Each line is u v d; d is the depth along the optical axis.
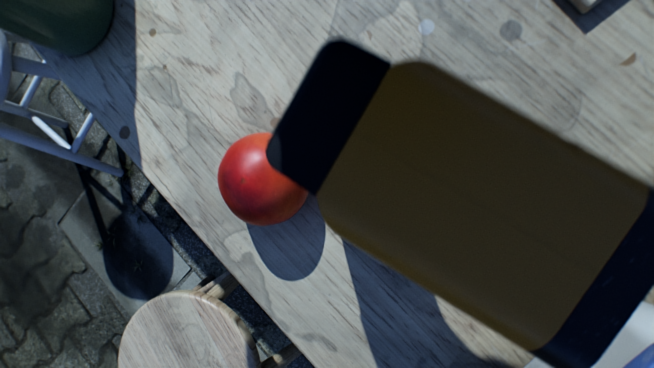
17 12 0.211
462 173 0.066
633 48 0.187
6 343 1.299
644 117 0.186
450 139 0.066
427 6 0.212
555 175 0.064
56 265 1.243
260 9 0.237
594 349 0.065
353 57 0.068
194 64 0.249
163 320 0.624
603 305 0.064
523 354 0.199
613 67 0.189
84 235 1.218
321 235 0.227
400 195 0.068
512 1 0.201
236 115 0.241
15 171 1.296
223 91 0.243
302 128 0.071
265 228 0.236
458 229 0.067
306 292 0.229
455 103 0.066
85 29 0.249
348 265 0.223
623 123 0.188
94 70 0.269
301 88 0.071
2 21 0.213
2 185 1.311
